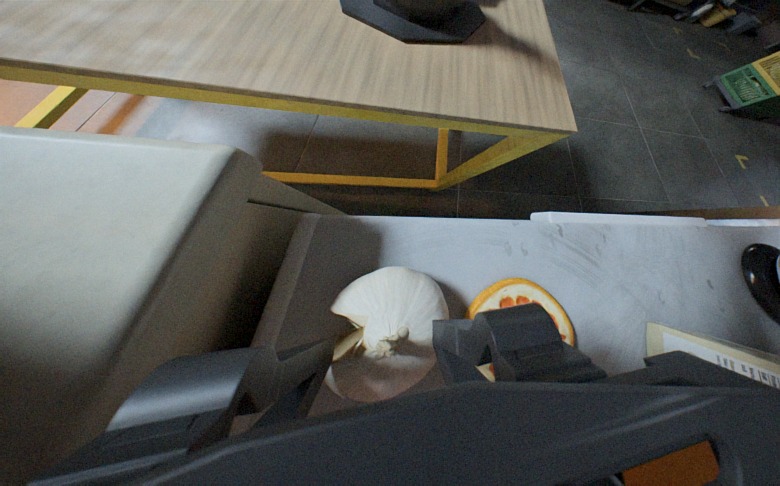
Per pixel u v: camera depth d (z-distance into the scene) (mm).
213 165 95
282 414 78
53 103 691
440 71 325
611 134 1554
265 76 248
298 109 281
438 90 308
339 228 161
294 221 218
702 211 829
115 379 68
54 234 74
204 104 928
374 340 109
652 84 2029
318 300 140
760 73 1937
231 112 942
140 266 76
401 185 869
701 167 1666
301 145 959
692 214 852
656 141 1659
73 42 212
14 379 60
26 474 56
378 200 944
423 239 173
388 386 106
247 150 894
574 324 175
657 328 182
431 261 168
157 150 92
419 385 136
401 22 337
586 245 209
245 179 110
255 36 268
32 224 73
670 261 226
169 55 230
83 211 78
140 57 222
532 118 333
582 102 1628
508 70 368
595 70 1872
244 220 128
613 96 1771
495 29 411
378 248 162
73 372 63
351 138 1033
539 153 1300
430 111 288
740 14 3253
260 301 181
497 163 531
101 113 819
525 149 430
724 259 247
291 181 773
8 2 212
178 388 53
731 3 3031
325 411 121
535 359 62
